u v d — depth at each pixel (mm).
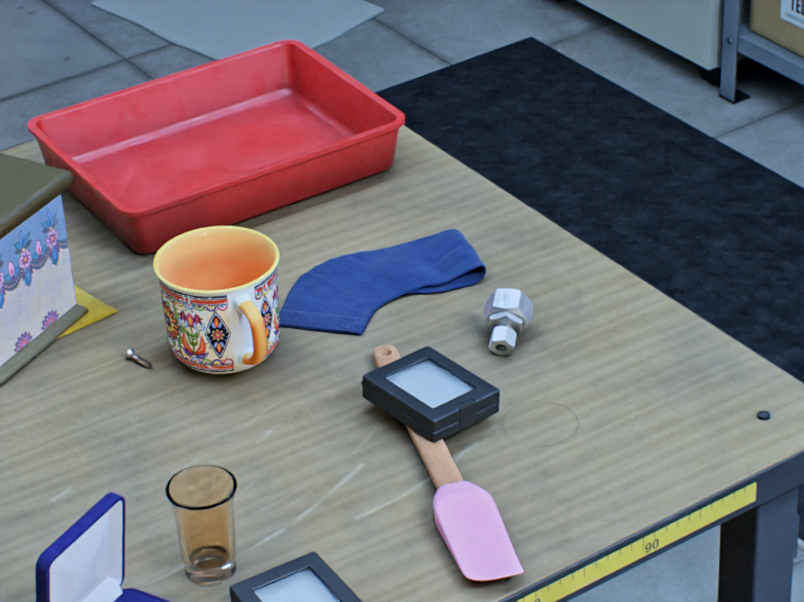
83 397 1650
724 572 1670
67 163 1849
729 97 3876
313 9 4256
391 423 1606
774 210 3559
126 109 1955
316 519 1517
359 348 1689
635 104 3879
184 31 4197
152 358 1690
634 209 3581
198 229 1682
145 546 1501
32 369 1684
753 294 3357
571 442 1578
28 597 1462
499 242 1809
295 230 1838
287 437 1597
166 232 1807
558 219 3565
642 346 1675
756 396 1615
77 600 1405
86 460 1585
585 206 3596
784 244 3471
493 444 1580
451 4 4256
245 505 1533
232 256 1692
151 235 1800
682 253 3462
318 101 2002
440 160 1927
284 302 1745
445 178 1900
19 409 1641
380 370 1608
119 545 1424
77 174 1837
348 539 1497
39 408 1641
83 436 1609
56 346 1709
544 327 1702
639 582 2819
